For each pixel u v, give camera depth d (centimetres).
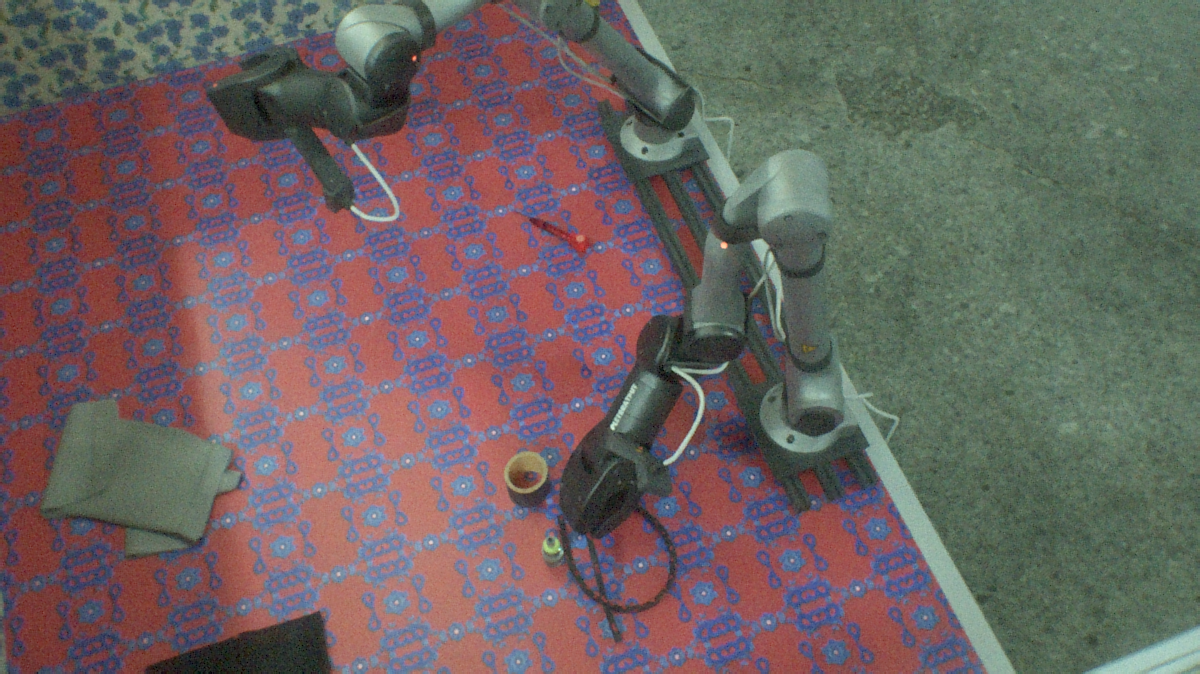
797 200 88.4
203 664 117.8
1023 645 192.1
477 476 129.9
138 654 119.0
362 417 134.7
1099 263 237.3
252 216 152.9
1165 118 260.4
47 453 133.0
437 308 143.5
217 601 122.1
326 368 138.8
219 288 146.1
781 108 265.1
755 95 267.7
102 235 151.6
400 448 132.2
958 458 212.3
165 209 154.0
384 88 103.2
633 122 154.8
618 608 119.8
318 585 122.9
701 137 159.6
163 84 167.8
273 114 116.4
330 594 122.3
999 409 218.1
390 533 126.2
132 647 119.5
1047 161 253.8
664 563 123.4
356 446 132.5
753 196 93.0
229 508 128.4
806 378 116.5
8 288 146.9
